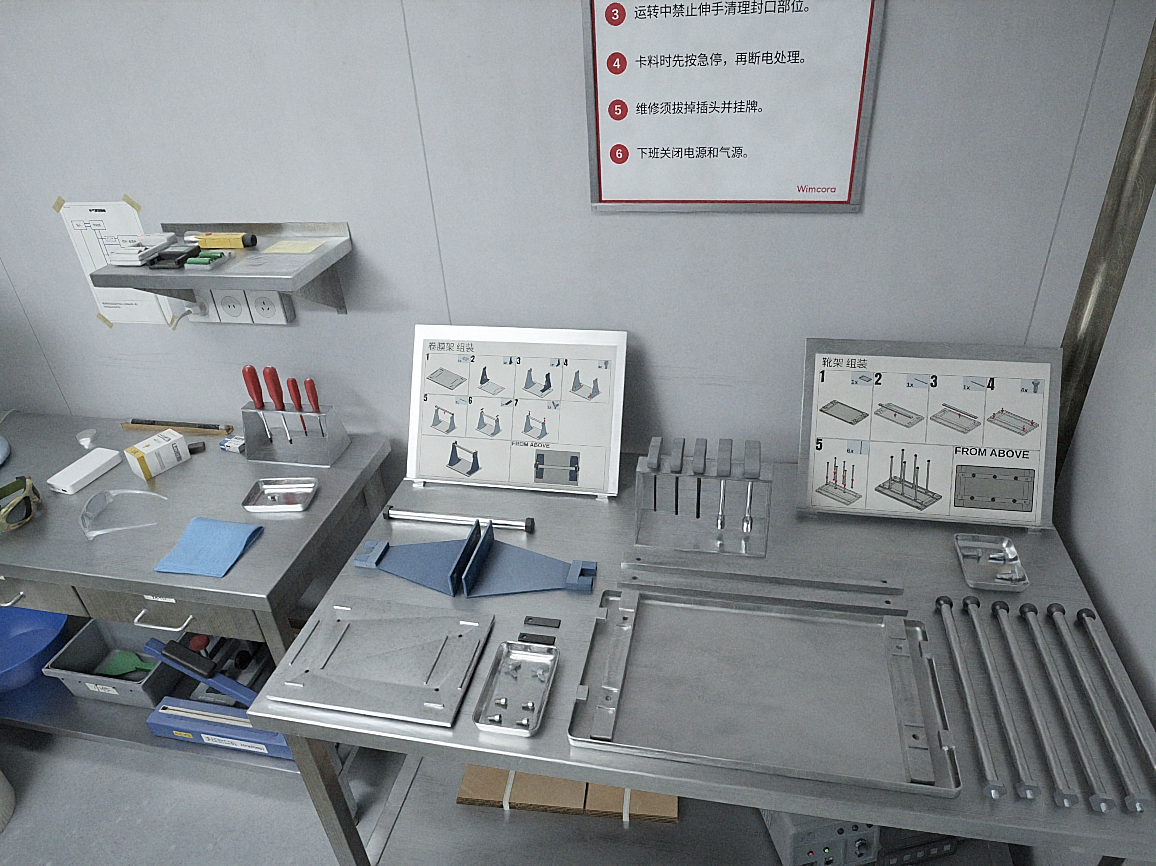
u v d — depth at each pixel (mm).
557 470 1562
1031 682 1080
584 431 1551
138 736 1823
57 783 1945
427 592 1341
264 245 1579
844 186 1344
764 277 1468
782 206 1379
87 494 1662
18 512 1563
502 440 1586
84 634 1978
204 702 1832
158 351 1875
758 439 1661
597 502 1537
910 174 1317
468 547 1383
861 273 1425
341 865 1400
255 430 1761
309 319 1733
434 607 1288
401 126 1454
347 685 1155
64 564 1459
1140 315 1229
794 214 1393
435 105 1420
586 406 1550
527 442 1575
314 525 1523
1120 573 1243
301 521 1537
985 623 1205
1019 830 925
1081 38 1160
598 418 1545
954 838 1405
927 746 990
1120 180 1250
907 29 1203
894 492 1431
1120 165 1240
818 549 1379
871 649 1171
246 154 1549
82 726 1856
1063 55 1177
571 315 1594
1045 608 1224
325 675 1174
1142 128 1200
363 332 1722
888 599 1243
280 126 1503
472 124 1425
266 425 1742
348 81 1429
